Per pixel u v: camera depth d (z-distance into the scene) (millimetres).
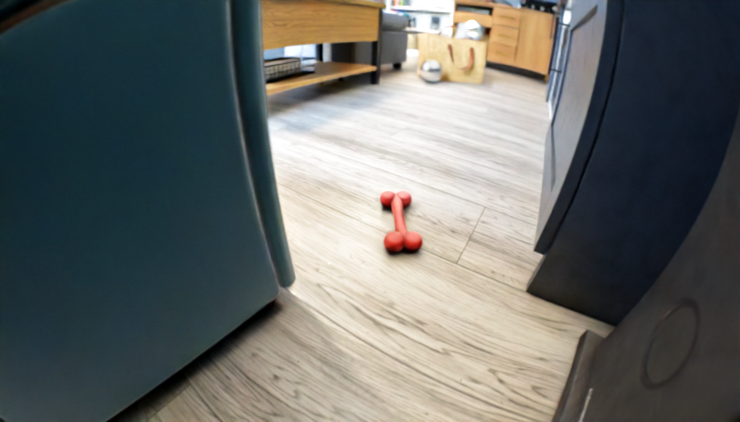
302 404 228
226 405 211
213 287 217
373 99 1197
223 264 220
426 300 350
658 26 129
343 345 292
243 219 224
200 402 206
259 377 247
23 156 64
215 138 177
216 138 178
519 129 981
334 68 1334
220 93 167
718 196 92
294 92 1308
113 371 134
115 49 96
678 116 152
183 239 179
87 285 115
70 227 101
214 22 140
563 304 323
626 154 207
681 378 64
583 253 280
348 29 1130
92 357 117
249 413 209
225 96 171
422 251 428
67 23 62
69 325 101
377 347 292
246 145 209
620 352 163
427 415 222
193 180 173
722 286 63
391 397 240
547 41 2206
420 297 354
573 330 290
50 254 88
